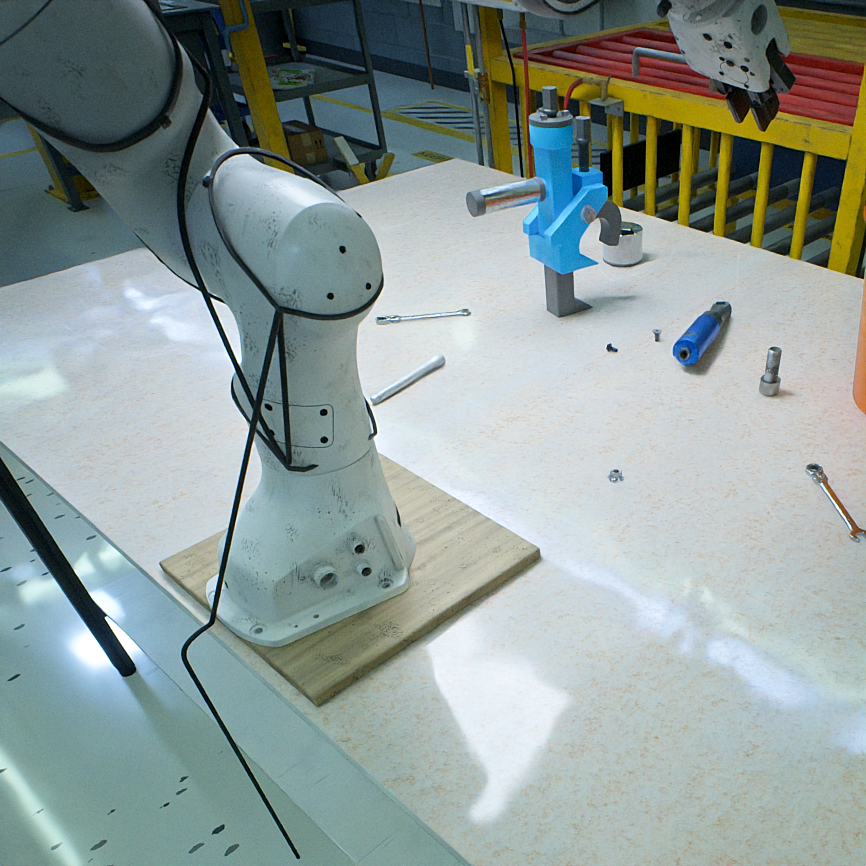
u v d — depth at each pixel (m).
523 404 1.154
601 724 0.746
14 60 0.467
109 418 1.126
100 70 0.486
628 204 2.715
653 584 0.883
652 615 0.848
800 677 0.787
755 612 0.852
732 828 0.670
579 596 0.869
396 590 0.844
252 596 0.787
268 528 0.776
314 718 0.751
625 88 1.901
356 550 0.799
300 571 0.785
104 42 0.481
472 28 5.718
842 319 1.350
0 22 0.450
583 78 1.910
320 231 0.572
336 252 0.581
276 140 2.844
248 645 0.811
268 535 0.775
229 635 0.828
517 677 0.787
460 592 0.851
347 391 0.725
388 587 0.845
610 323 1.339
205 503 0.987
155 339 1.296
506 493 1.002
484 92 2.114
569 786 0.699
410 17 6.079
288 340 0.634
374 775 0.707
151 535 0.943
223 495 0.998
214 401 1.159
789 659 0.804
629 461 1.051
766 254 1.551
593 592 0.874
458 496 0.997
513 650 0.813
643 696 0.770
